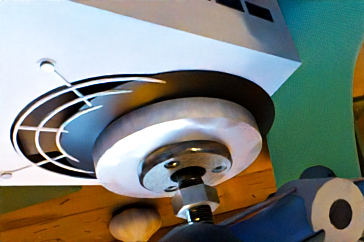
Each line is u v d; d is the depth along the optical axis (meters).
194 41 0.217
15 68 0.194
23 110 0.246
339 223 0.167
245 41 0.237
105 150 0.243
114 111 0.238
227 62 0.240
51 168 0.282
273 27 0.263
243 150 0.296
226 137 0.272
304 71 0.418
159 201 0.588
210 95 0.253
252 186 0.653
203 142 0.264
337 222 0.167
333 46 0.402
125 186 0.285
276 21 0.268
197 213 0.267
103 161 0.250
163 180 0.278
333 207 0.166
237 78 0.255
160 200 0.586
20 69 0.196
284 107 0.436
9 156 0.250
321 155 0.469
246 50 0.237
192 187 0.267
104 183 0.274
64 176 0.285
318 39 0.385
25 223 0.514
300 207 0.163
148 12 0.199
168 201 0.598
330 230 0.165
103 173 0.262
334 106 0.458
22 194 0.393
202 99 0.249
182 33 0.209
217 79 0.248
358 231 0.174
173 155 0.255
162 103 0.240
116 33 0.196
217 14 0.232
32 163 0.260
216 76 0.246
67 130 0.245
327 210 0.164
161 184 0.282
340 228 0.168
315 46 0.393
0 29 0.174
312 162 0.466
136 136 0.238
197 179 0.277
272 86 0.277
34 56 0.192
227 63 0.241
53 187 0.401
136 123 0.237
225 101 0.260
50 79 0.207
